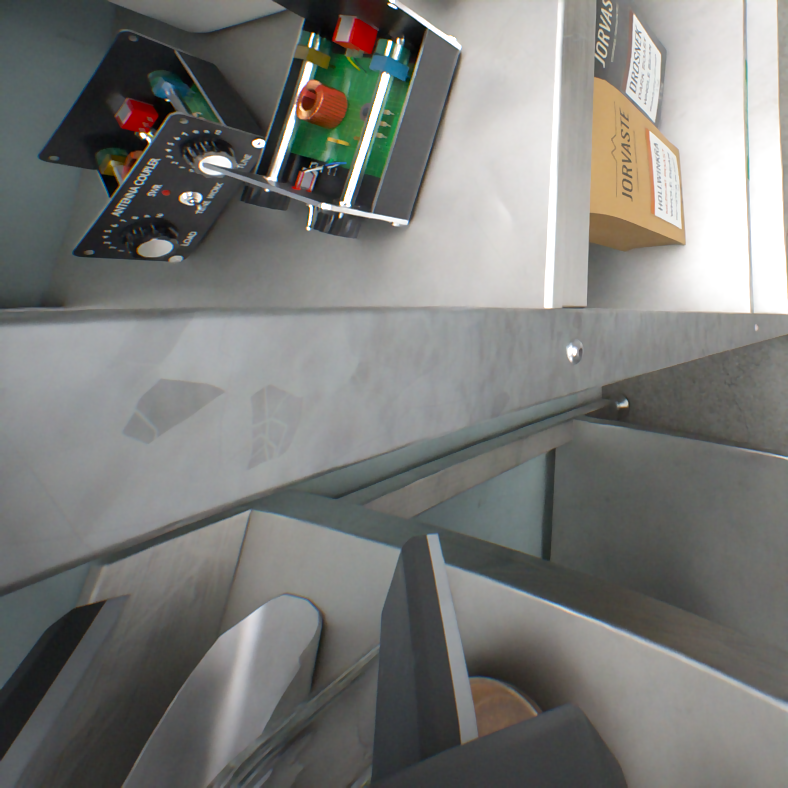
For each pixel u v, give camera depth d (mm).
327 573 434
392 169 219
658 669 299
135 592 431
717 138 631
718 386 1053
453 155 232
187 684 427
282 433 101
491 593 358
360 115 243
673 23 694
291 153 275
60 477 78
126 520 83
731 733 279
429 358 133
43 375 76
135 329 84
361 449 115
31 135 408
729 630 317
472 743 83
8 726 91
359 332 116
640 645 306
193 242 317
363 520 452
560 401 1012
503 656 346
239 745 435
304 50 253
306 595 440
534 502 916
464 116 233
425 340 133
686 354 338
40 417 76
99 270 369
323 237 267
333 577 430
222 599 478
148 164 276
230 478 94
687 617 325
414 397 129
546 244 197
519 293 199
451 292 217
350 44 238
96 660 105
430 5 259
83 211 398
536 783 81
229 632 446
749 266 587
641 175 495
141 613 435
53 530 78
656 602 338
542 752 85
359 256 251
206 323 91
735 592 751
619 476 862
